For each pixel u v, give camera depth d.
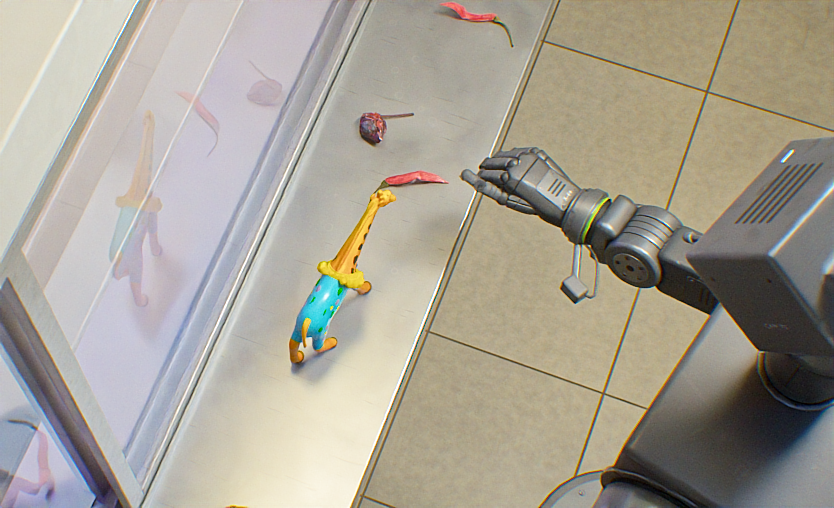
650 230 1.667
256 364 1.819
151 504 1.756
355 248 1.725
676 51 2.813
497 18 1.991
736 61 2.799
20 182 1.075
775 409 1.159
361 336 1.828
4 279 1.107
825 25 2.822
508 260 2.658
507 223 2.687
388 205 1.897
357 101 1.959
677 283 1.662
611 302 2.618
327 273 1.720
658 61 2.806
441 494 2.495
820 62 2.790
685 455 1.147
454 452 2.523
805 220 0.978
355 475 1.759
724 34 2.823
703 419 1.158
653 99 2.775
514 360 2.583
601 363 2.574
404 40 1.993
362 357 1.817
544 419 2.539
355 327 1.833
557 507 2.226
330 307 1.717
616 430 2.526
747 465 1.142
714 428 1.155
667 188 2.701
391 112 1.950
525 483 2.496
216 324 1.805
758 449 1.147
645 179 2.710
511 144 2.750
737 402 1.162
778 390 1.160
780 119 2.747
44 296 1.215
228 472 1.767
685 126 2.749
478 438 2.531
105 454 1.533
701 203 2.686
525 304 2.624
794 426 1.152
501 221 2.689
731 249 1.007
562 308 2.618
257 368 1.817
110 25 1.139
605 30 2.838
